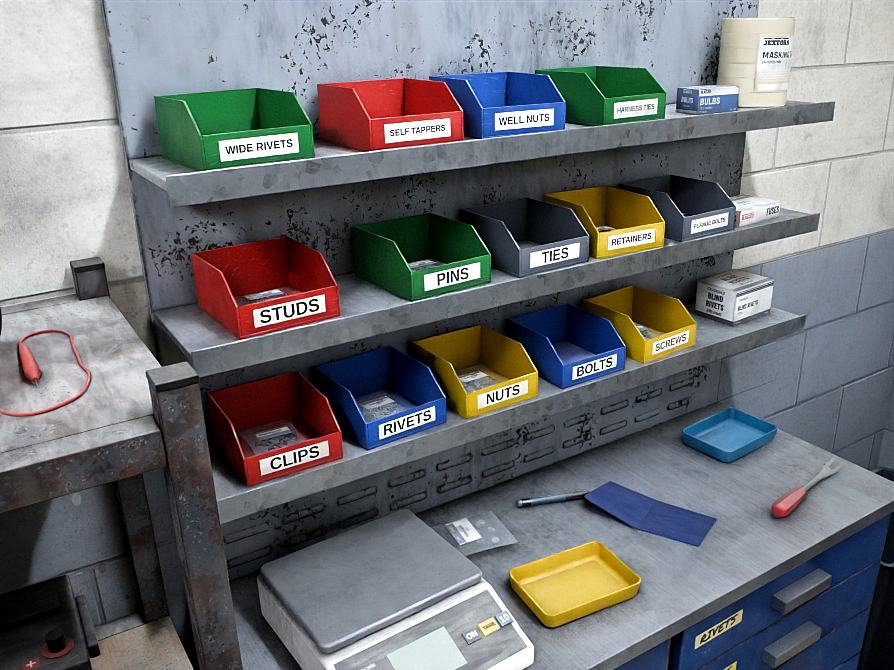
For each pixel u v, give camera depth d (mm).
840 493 1459
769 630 1354
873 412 2256
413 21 1147
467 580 1118
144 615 1178
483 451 1467
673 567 1277
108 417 698
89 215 1013
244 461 1024
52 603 927
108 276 1048
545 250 1187
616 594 1184
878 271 2048
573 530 1376
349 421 1144
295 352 996
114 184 1018
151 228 1040
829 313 1982
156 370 685
